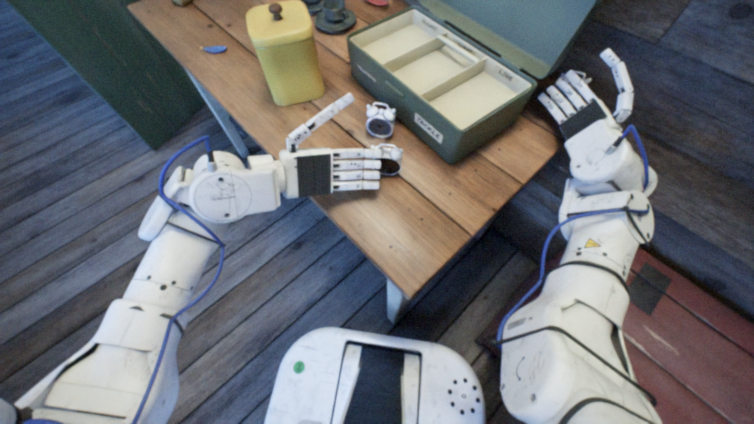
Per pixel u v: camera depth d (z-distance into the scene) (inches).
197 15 36.94
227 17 36.56
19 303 48.87
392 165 23.17
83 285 50.13
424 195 23.35
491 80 25.98
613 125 20.83
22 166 63.16
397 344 31.06
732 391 25.99
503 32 26.15
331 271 50.36
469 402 28.43
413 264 20.57
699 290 30.26
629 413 10.63
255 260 51.64
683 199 28.08
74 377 13.36
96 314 47.74
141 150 64.63
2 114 71.21
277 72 25.64
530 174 24.07
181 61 32.45
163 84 60.02
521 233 48.59
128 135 66.90
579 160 19.53
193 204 15.91
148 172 61.86
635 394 12.71
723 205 26.10
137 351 14.26
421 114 23.82
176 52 33.25
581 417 10.23
